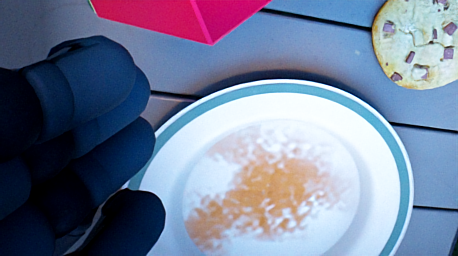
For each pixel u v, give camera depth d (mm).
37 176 71
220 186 342
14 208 68
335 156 356
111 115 80
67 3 293
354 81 348
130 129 96
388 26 331
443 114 372
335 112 333
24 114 55
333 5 330
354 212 372
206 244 352
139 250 95
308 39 332
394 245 370
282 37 328
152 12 176
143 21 191
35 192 81
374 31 334
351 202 369
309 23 329
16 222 75
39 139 59
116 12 220
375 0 335
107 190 90
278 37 327
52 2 291
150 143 99
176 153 316
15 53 294
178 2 150
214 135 320
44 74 58
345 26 338
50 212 80
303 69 337
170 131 309
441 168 384
